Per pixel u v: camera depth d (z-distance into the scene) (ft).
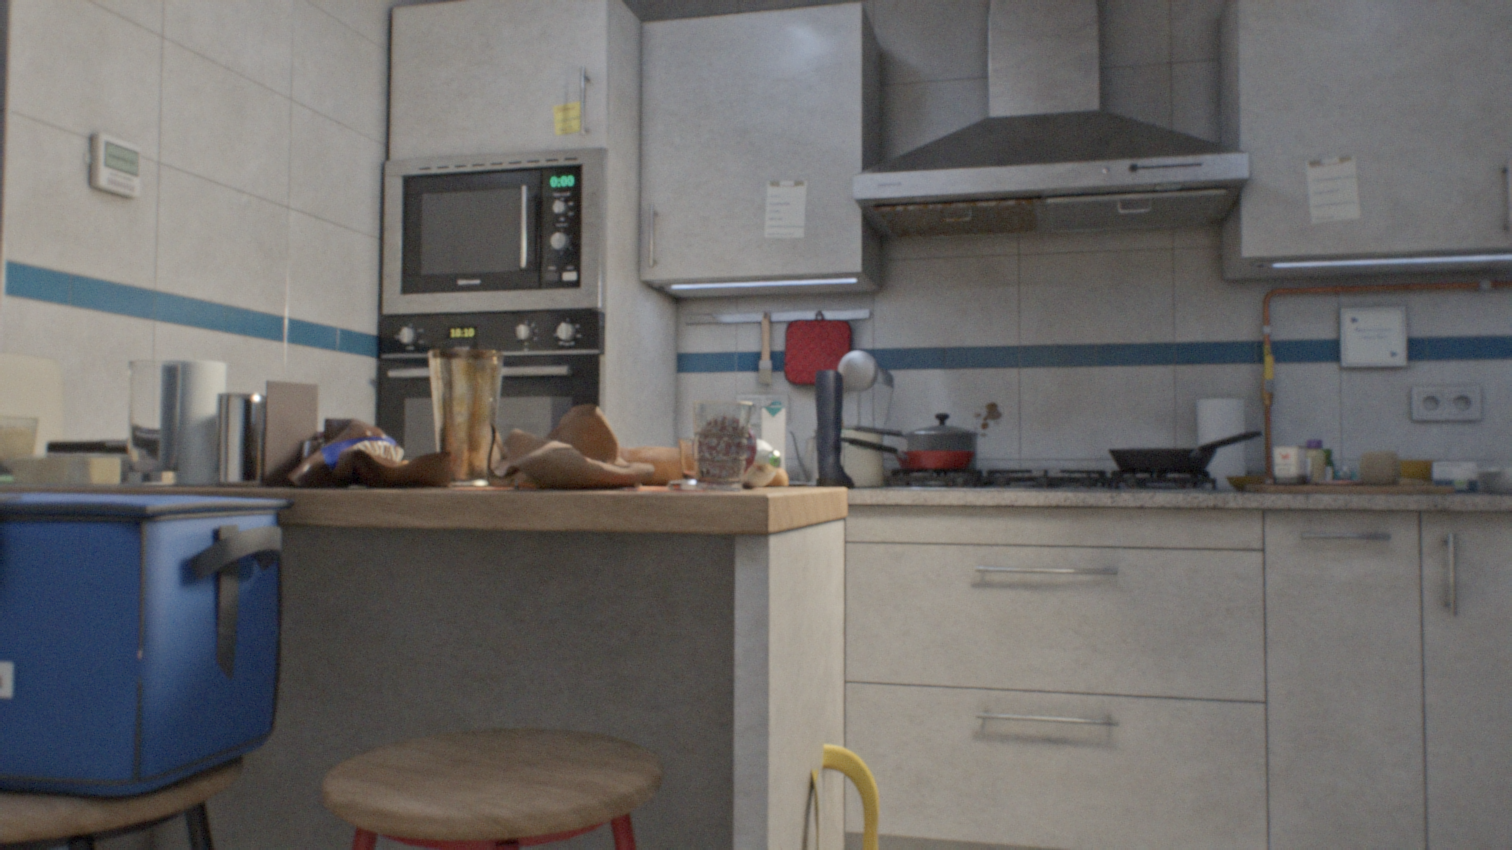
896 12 10.917
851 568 8.868
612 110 9.676
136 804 3.455
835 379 8.890
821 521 4.616
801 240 9.928
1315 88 8.987
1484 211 8.661
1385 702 7.932
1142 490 8.412
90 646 3.373
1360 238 8.859
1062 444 10.367
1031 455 10.428
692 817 5.194
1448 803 7.811
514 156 9.639
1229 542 8.221
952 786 8.609
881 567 8.812
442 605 5.542
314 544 5.726
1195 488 9.316
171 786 3.566
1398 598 7.942
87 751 3.368
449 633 5.526
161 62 7.544
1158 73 10.315
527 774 3.700
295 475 4.224
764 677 3.805
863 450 10.174
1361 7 8.933
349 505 4.134
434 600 5.553
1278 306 9.984
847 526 8.890
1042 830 8.439
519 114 9.725
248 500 3.846
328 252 9.261
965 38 10.747
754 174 10.057
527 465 3.979
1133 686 8.333
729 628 5.193
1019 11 9.859
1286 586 8.117
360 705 5.623
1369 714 7.953
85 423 6.926
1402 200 8.800
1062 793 8.417
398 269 9.854
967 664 8.624
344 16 9.492
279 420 4.322
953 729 8.626
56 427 5.874
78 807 3.359
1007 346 10.527
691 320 11.219
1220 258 10.116
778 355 11.041
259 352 8.448
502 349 9.584
